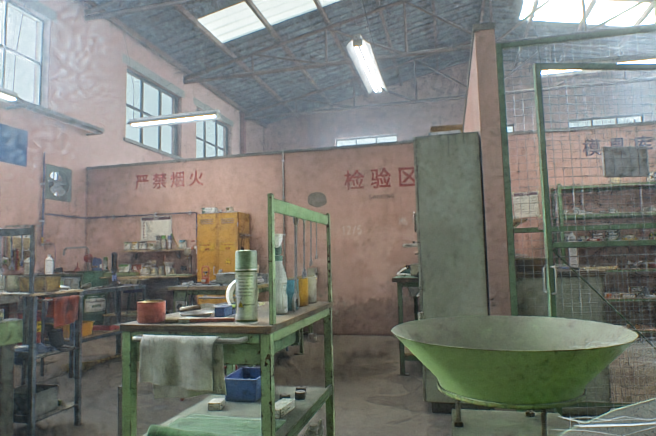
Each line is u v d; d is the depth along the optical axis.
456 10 10.329
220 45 9.375
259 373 1.986
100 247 7.153
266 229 6.529
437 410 2.998
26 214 6.209
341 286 6.217
